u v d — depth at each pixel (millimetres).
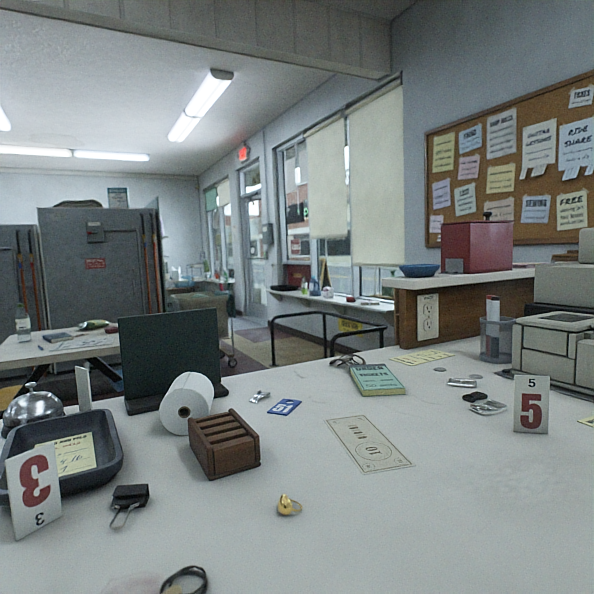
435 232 3183
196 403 573
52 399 627
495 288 1128
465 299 1076
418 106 3241
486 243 1058
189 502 422
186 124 5400
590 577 308
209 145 6815
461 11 2811
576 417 582
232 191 7374
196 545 359
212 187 8484
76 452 530
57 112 4989
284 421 610
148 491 430
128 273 3706
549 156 2363
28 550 362
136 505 409
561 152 2302
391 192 3692
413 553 339
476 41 2731
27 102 4634
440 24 2978
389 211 3740
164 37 2772
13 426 599
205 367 751
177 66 3908
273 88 4535
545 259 2456
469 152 2844
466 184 2891
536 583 304
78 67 3842
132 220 3693
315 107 4610
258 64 3937
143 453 530
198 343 741
